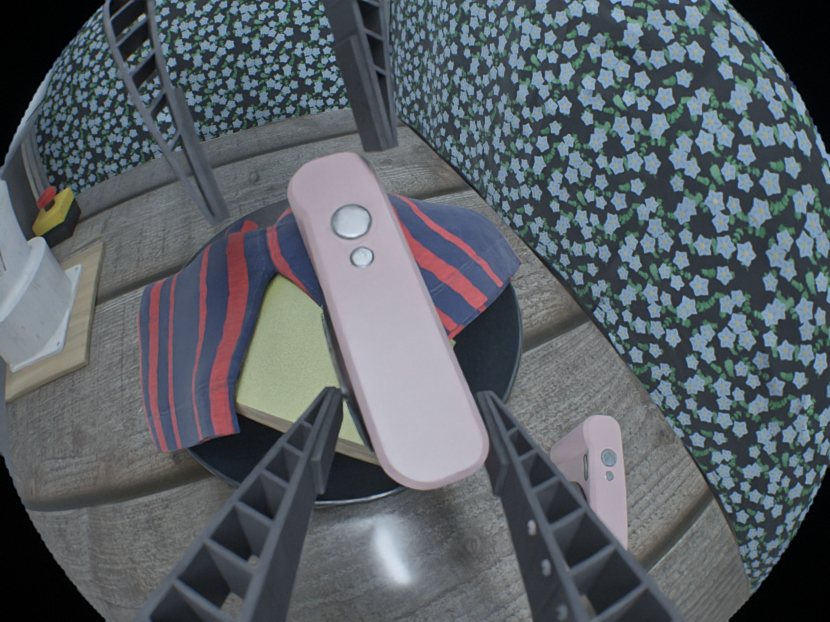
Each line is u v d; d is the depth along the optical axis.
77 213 0.381
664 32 0.155
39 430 0.200
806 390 0.132
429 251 0.209
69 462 0.195
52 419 0.212
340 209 0.095
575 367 0.294
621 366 0.297
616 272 0.289
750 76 0.110
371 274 0.089
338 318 0.085
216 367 0.153
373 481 0.192
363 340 0.083
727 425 0.206
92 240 0.358
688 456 0.243
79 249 0.347
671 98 0.180
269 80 0.493
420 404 0.078
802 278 0.127
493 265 0.214
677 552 0.193
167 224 0.377
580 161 0.282
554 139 0.295
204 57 0.402
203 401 0.147
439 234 0.218
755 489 0.177
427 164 0.476
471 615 0.177
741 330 0.182
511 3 0.259
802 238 0.120
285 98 0.531
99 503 0.183
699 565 0.181
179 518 0.195
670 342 0.247
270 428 0.231
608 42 0.200
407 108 0.538
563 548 0.056
